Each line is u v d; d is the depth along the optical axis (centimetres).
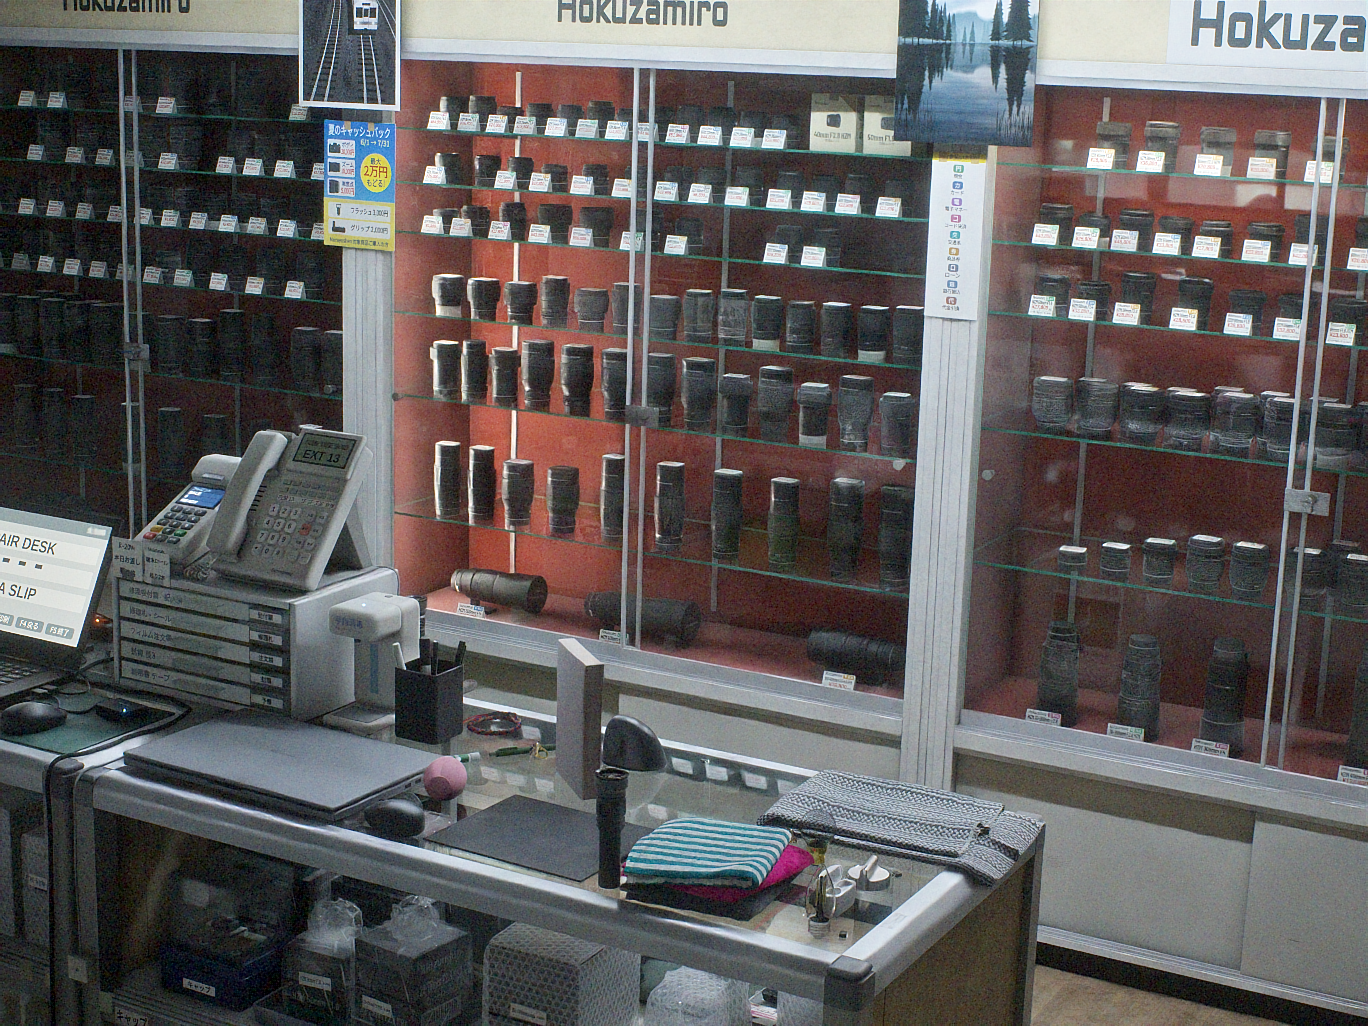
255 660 314.9
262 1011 287.9
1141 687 446.9
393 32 492.2
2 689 320.6
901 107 434.4
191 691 322.4
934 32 428.1
